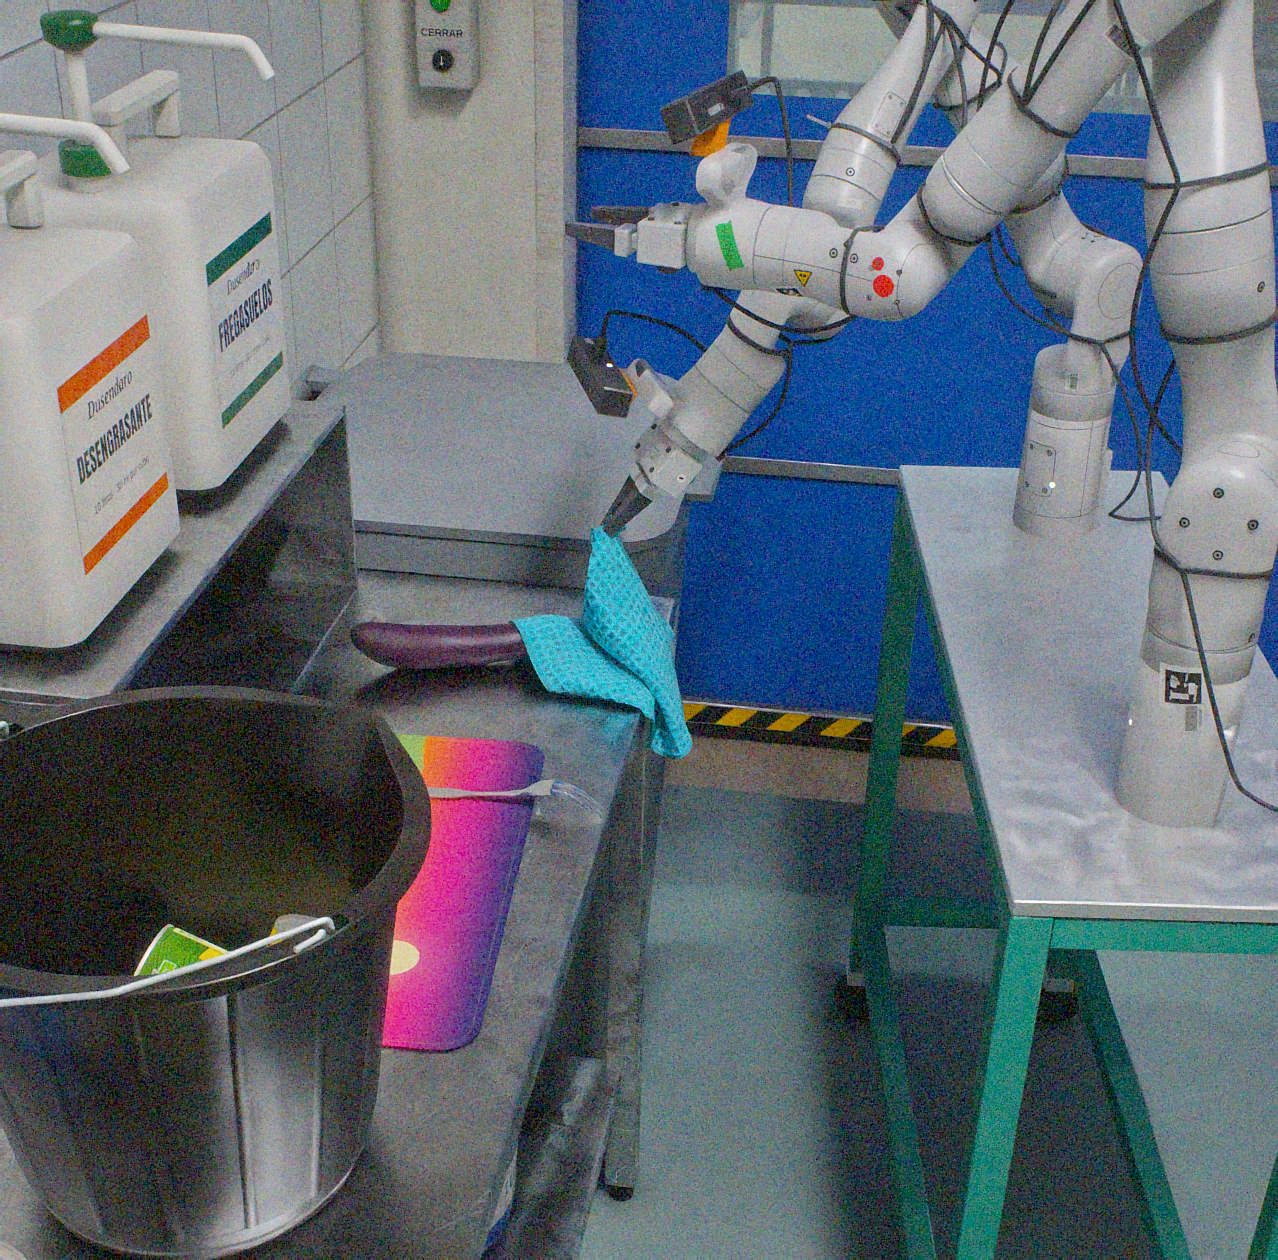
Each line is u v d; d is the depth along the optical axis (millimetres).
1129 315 1966
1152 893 1508
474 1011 1377
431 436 2134
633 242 1551
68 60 1480
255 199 1659
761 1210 2369
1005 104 1374
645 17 2719
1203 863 1545
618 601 1787
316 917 1288
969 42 1759
